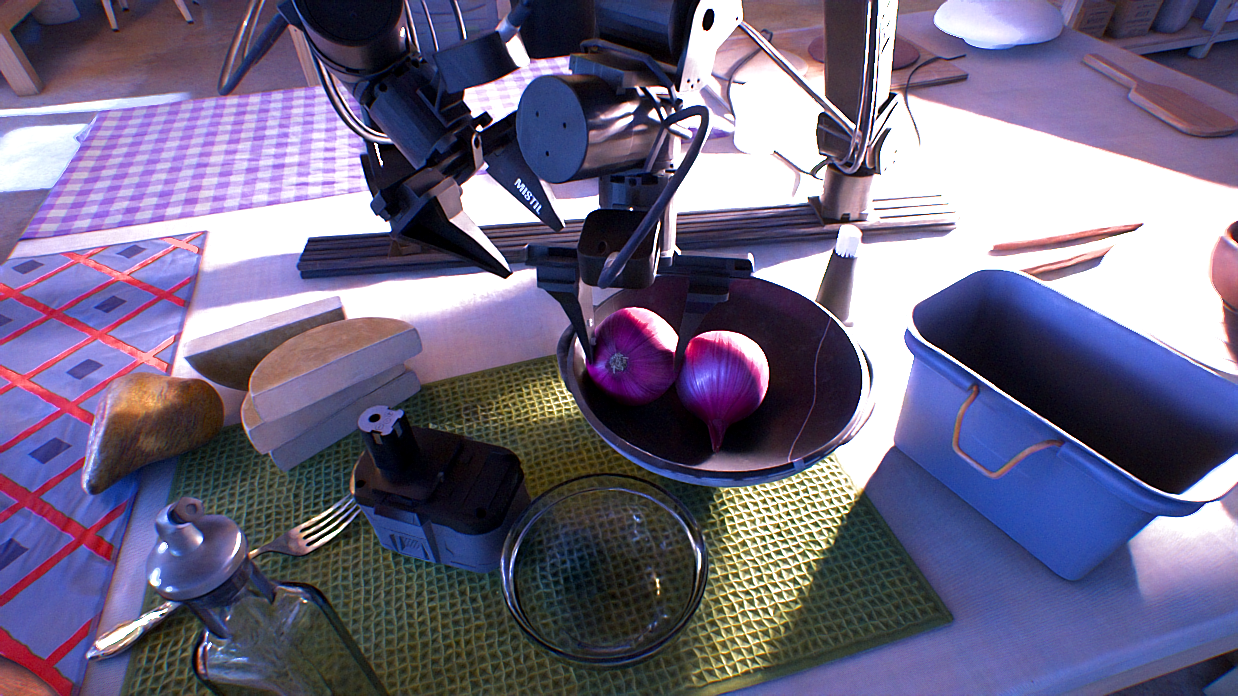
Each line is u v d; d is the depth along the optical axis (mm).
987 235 832
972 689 448
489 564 503
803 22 3822
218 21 3982
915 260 797
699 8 398
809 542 524
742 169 965
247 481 576
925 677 453
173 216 893
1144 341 487
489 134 530
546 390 648
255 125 1093
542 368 670
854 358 573
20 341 717
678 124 443
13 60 3110
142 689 455
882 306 736
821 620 479
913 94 1141
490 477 494
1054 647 467
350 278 790
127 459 556
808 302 623
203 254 830
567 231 820
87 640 482
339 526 542
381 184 693
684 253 496
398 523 482
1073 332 515
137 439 555
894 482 568
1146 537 527
